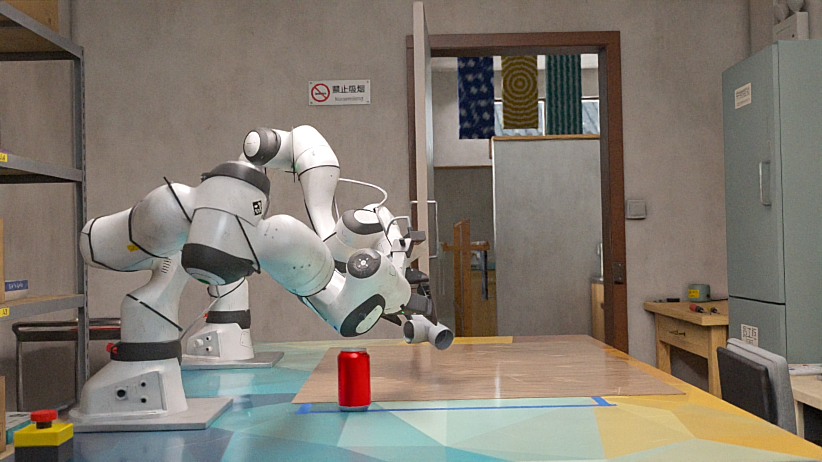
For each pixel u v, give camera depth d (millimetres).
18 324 3496
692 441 1503
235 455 1473
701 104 4477
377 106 4480
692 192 4470
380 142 4477
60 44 3147
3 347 3672
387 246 2306
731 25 4483
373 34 4485
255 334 4462
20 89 3885
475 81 10090
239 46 4485
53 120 4237
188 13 4489
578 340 3071
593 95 13700
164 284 1788
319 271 1629
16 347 3556
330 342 3180
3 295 2806
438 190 10027
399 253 2021
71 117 4463
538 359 2576
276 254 1551
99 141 4479
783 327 3024
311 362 2640
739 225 3379
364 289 1818
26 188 3924
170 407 1773
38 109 4069
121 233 1714
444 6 4487
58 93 4305
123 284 4467
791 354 3020
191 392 2133
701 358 4457
